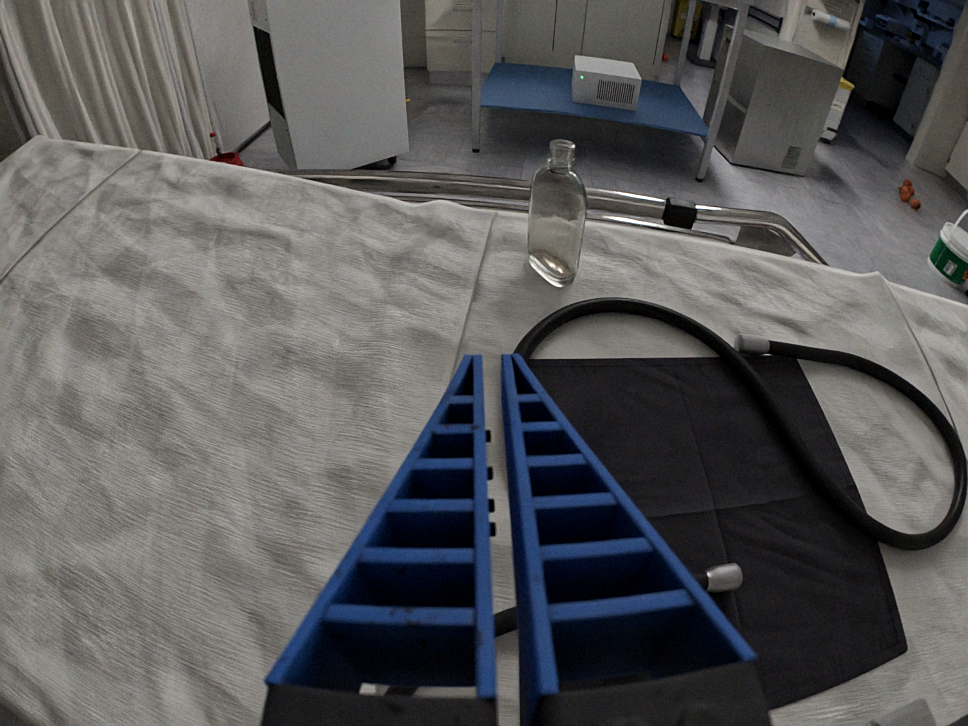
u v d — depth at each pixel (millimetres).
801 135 1977
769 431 334
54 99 660
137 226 416
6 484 231
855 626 228
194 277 393
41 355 300
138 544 246
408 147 1910
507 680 227
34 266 351
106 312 345
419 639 51
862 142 2852
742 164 2147
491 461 320
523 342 373
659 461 319
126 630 211
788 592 251
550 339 394
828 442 326
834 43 2308
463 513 65
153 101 986
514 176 1923
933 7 2708
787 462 315
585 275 450
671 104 2086
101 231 400
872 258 1700
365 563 57
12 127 877
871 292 455
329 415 340
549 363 376
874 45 3371
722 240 622
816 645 224
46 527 227
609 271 456
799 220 1844
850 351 394
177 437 300
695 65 3668
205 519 271
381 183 608
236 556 263
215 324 368
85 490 254
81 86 724
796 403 352
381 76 1615
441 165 1982
